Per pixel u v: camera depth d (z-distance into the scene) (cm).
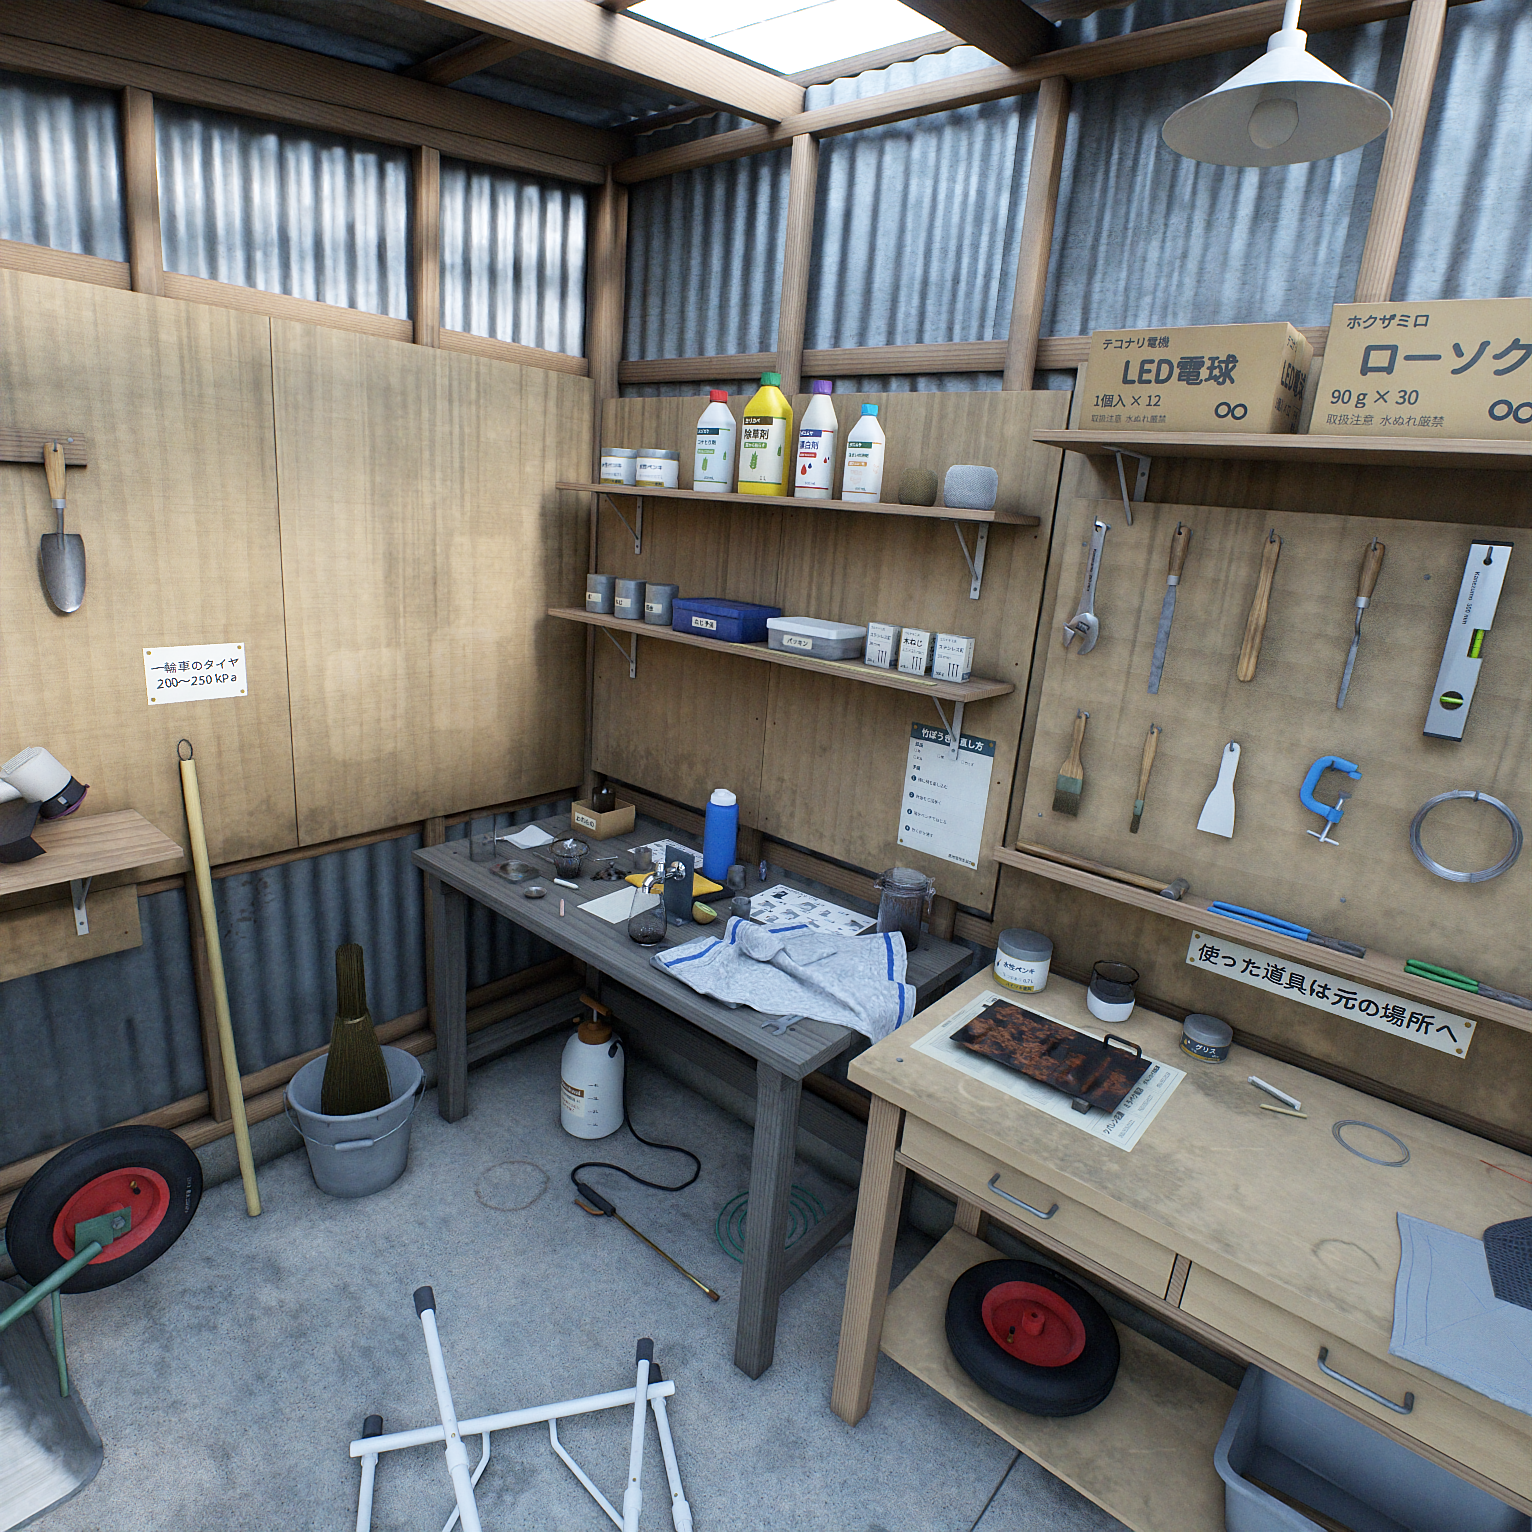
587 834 259.7
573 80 220.2
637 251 253.5
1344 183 148.8
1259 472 156.3
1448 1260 121.3
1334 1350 117.3
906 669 194.4
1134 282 172.0
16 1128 195.6
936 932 215.7
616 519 263.0
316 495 206.6
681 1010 178.1
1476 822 141.6
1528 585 132.9
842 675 193.1
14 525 166.0
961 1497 166.3
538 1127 257.9
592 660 280.2
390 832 247.6
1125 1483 153.9
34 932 183.5
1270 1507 135.8
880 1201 164.2
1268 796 160.8
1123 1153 139.9
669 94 232.5
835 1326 201.3
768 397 205.5
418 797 244.9
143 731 190.7
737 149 217.4
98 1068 206.8
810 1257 195.2
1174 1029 177.1
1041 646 186.9
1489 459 123.1
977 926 213.8
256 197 191.4
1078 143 174.2
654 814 281.3
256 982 230.5
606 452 238.6
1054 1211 139.9
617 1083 253.3
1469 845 142.6
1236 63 156.3
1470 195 138.5
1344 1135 147.8
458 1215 223.7
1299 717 155.7
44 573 168.2
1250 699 160.3
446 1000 245.4
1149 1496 151.9
